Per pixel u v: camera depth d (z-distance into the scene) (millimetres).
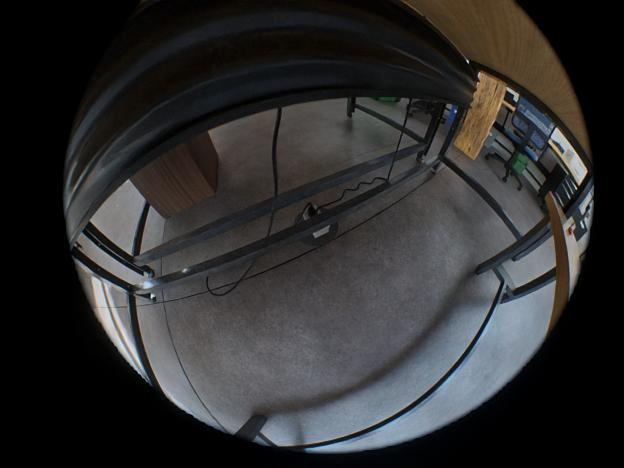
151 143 79
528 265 256
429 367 159
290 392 136
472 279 355
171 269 345
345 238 527
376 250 493
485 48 127
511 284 195
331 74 148
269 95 133
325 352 256
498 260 266
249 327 287
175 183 457
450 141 604
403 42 139
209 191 601
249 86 115
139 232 290
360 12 89
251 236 513
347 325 319
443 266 423
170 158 386
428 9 111
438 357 178
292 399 113
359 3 82
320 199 649
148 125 67
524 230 431
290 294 383
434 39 148
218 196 640
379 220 580
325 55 121
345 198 656
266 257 463
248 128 1191
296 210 607
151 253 247
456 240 491
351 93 167
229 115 114
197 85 79
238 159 854
